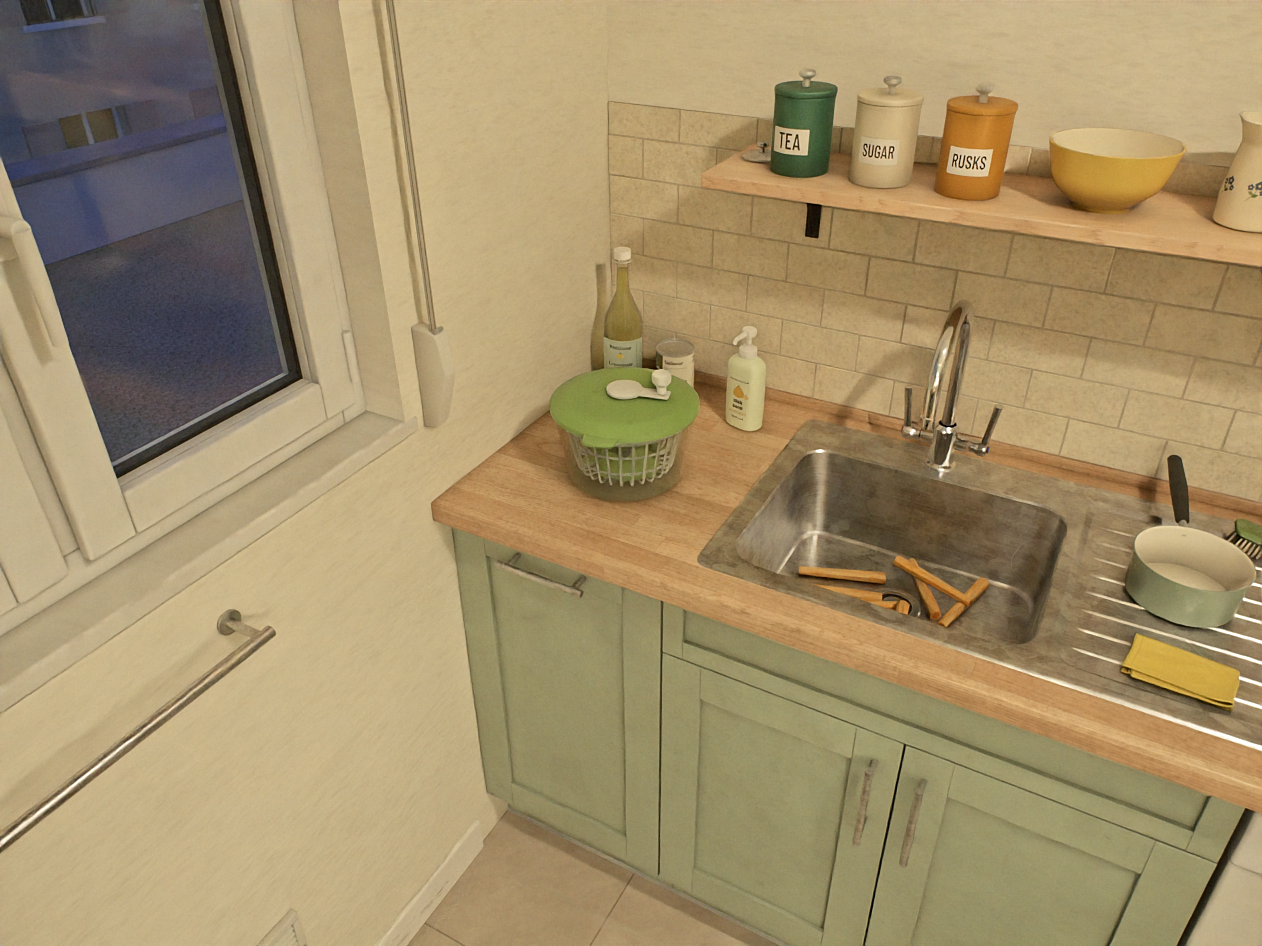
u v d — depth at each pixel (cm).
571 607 162.7
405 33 128.6
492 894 199.1
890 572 170.4
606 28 171.0
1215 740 116.0
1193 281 144.0
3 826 106.3
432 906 194.8
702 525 154.0
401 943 187.6
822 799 154.7
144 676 117.7
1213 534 151.1
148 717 112.2
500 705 186.2
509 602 170.6
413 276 142.3
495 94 148.4
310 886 158.7
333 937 168.5
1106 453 162.7
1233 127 133.4
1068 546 148.2
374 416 150.6
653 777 172.9
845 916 164.7
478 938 191.0
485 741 195.2
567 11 159.4
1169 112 136.2
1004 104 132.7
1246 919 123.8
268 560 131.0
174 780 126.4
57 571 109.7
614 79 175.2
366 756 163.1
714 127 169.2
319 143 130.1
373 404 150.9
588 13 164.9
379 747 165.8
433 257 145.2
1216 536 139.2
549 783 192.4
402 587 159.7
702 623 148.9
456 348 156.0
